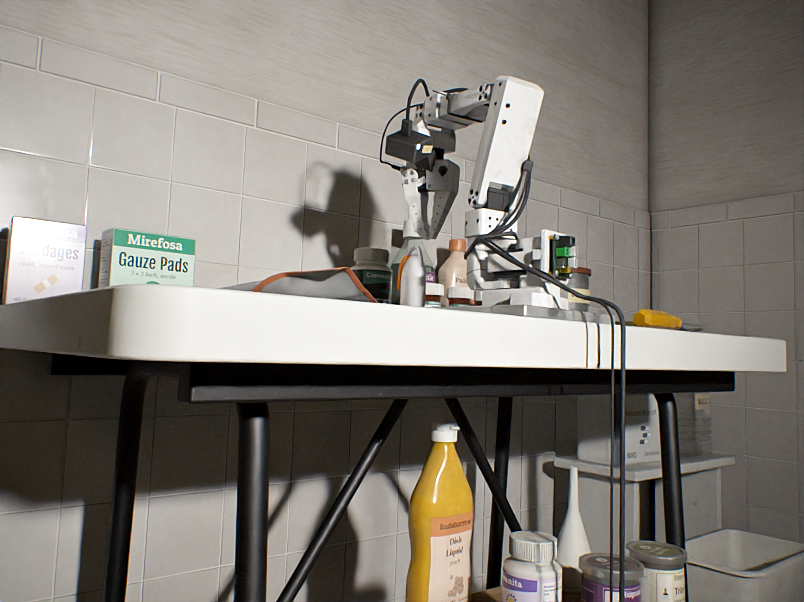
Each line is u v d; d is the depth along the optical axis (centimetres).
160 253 86.3
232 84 104.2
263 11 108.3
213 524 97.8
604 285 163.4
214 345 40.7
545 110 153.6
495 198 74.6
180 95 97.8
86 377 87.8
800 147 152.4
